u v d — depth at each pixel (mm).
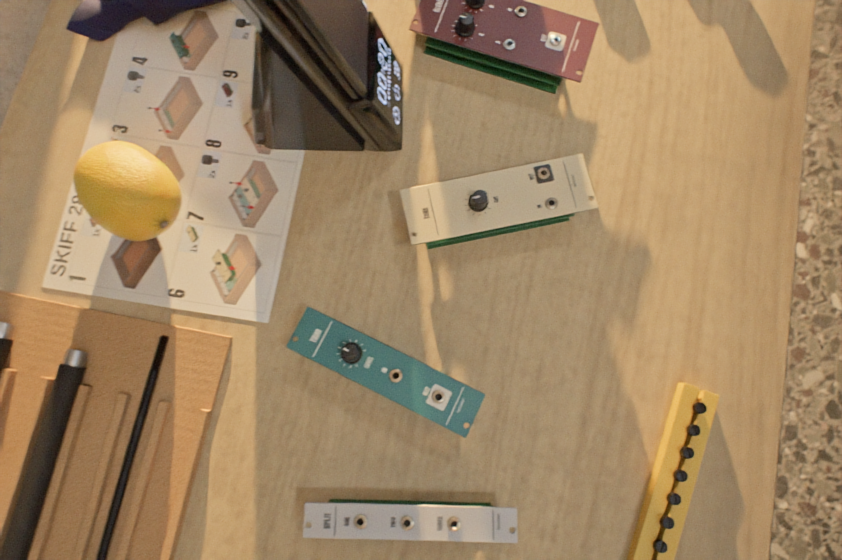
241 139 439
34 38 478
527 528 384
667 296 416
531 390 402
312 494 388
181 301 414
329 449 394
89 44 456
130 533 373
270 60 324
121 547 371
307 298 415
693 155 438
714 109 446
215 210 428
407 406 374
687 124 443
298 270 419
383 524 360
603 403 400
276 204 429
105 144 388
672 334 410
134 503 376
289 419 398
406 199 403
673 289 417
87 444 390
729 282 418
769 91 449
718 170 435
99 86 449
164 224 385
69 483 385
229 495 388
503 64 439
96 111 444
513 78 449
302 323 385
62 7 463
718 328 411
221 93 447
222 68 451
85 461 388
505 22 431
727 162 437
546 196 404
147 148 438
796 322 1279
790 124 443
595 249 423
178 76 450
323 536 358
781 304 415
